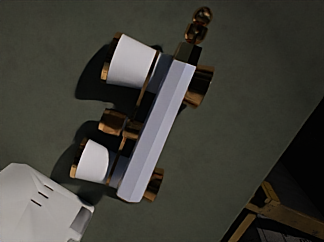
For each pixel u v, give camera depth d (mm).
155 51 159
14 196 193
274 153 176
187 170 195
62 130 211
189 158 191
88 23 179
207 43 165
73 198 220
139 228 222
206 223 205
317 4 145
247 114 172
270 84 163
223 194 194
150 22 169
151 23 169
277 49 156
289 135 170
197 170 193
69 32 184
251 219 439
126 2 169
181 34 167
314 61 154
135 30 173
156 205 211
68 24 183
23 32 193
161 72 156
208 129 181
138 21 171
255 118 172
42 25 188
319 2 144
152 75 158
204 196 198
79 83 194
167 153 195
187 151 190
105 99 193
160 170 187
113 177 187
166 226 215
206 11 134
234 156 183
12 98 213
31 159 228
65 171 223
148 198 187
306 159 915
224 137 180
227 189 192
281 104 165
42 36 190
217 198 196
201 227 207
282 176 642
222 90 171
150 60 156
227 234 474
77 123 205
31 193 203
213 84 171
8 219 175
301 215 406
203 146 186
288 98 163
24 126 219
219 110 176
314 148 996
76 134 209
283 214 413
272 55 158
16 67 203
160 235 219
